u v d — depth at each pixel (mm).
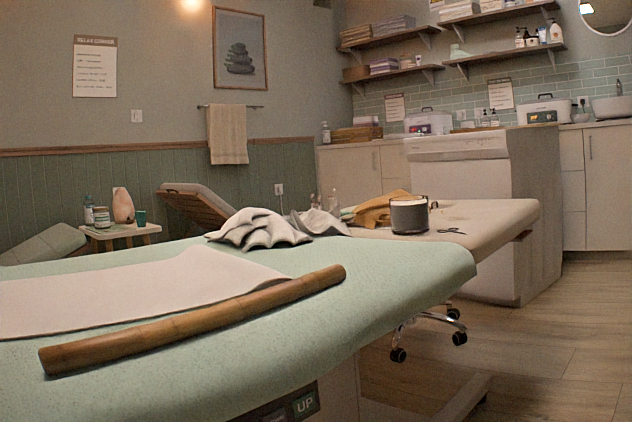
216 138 2952
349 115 4218
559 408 1024
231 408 403
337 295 636
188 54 2921
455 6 3335
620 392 1000
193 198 2301
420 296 717
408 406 1209
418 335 1782
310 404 517
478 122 3453
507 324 1753
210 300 624
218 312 515
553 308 1825
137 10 2615
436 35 3682
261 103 3408
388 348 1681
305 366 498
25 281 636
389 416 1051
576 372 1208
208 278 735
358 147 3537
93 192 2312
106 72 2429
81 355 360
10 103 1931
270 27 3531
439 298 753
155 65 2715
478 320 1856
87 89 2324
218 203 2327
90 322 494
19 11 1967
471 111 3490
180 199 2450
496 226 1090
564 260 2545
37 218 2008
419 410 1176
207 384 398
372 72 3880
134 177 2541
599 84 2810
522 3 3114
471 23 3382
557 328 1601
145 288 670
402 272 744
